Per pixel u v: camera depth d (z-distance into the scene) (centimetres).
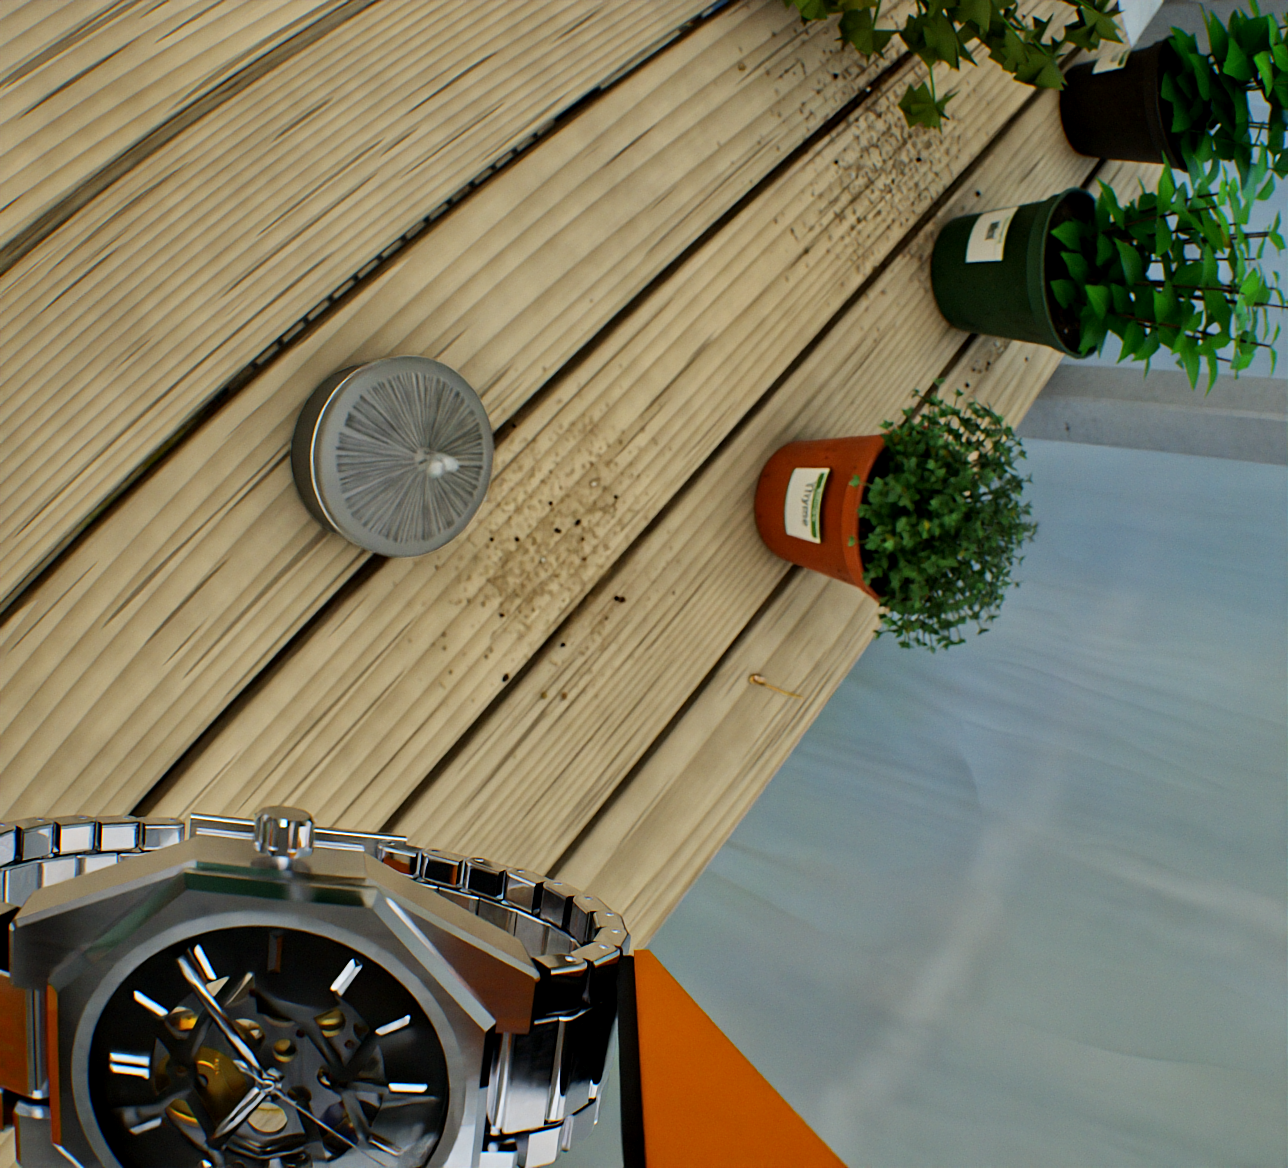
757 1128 8.2
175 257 40.5
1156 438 96.9
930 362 75.4
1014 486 59.8
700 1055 9.4
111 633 41.2
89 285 38.4
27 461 37.9
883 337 71.4
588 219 54.0
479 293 50.5
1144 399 95.5
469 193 50.5
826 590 71.2
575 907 13.2
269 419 44.6
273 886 9.0
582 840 60.6
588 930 12.9
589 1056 11.0
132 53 37.5
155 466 42.4
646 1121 8.4
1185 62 72.8
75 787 40.9
